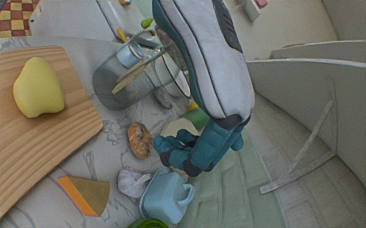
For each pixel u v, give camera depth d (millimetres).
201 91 74
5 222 59
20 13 649
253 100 97
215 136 84
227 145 102
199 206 381
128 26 661
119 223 213
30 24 733
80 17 636
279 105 586
